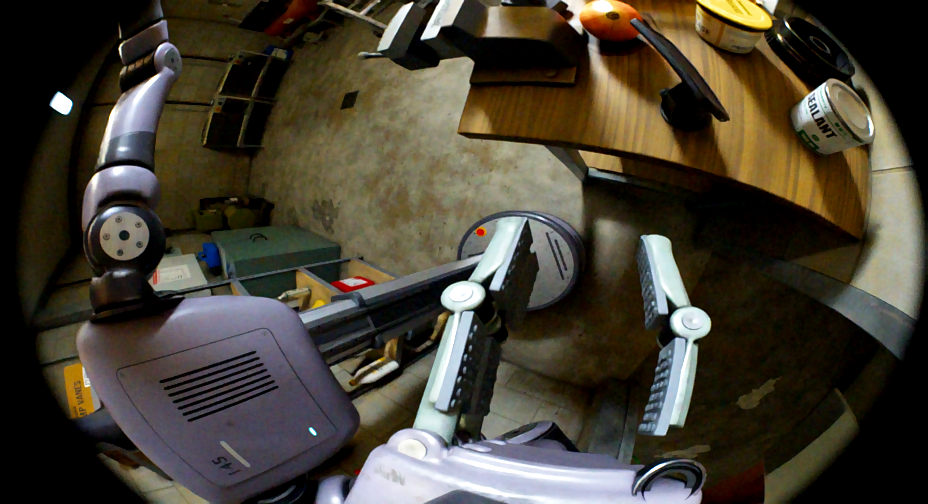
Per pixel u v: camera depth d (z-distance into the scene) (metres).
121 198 0.108
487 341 0.096
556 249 0.950
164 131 1.564
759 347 0.737
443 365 0.067
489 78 0.294
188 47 0.982
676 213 0.910
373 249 1.806
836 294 0.127
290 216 2.387
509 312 0.105
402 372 1.216
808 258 0.215
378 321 0.536
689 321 0.064
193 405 0.108
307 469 0.158
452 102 1.290
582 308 1.192
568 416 1.016
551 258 0.965
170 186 2.007
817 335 0.519
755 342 0.752
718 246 0.641
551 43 0.193
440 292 0.733
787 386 0.586
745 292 0.785
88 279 0.653
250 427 0.139
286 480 0.129
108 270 0.089
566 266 0.943
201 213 2.011
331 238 2.049
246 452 0.117
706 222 0.807
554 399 1.147
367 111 1.613
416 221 1.568
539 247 0.980
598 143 0.267
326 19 1.434
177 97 1.431
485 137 0.351
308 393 0.207
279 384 0.188
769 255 0.348
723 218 0.651
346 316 0.474
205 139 1.894
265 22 1.208
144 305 0.112
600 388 1.151
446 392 0.060
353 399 0.946
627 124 0.244
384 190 1.650
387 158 1.591
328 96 1.824
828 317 0.483
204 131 1.880
